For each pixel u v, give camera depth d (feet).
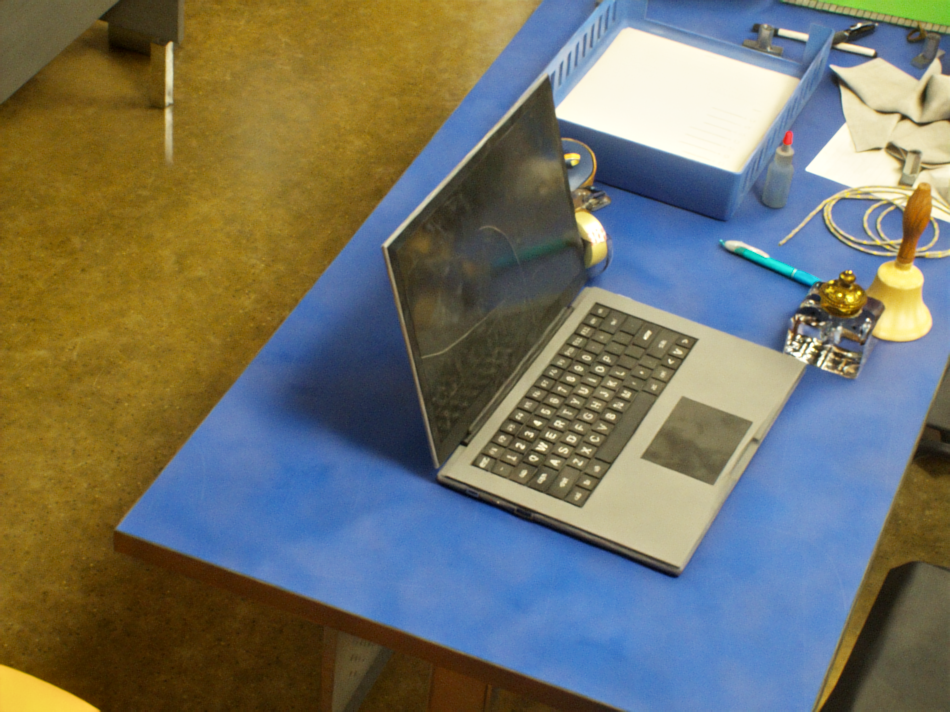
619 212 7.788
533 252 6.978
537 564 6.359
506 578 6.302
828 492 6.727
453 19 13.654
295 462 6.601
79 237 11.543
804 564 6.468
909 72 8.723
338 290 7.280
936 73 8.504
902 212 7.953
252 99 12.731
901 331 7.347
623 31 8.720
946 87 8.310
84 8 11.151
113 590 9.587
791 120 8.272
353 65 13.126
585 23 8.362
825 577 6.434
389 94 12.915
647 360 7.069
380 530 6.407
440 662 6.111
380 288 7.311
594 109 8.249
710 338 7.188
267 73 12.964
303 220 11.854
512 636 6.127
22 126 12.287
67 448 10.267
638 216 7.779
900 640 7.678
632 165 7.815
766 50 8.708
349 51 13.244
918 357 7.295
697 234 7.727
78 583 9.601
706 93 8.409
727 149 8.119
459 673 6.107
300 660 9.370
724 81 8.489
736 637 6.208
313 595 6.177
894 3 9.062
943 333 7.411
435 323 6.457
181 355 10.872
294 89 12.858
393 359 7.026
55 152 12.123
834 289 7.123
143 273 11.357
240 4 13.544
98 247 11.492
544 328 7.088
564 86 8.334
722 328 7.318
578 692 5.989
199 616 9.514
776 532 6.564
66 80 12.693
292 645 9.432
